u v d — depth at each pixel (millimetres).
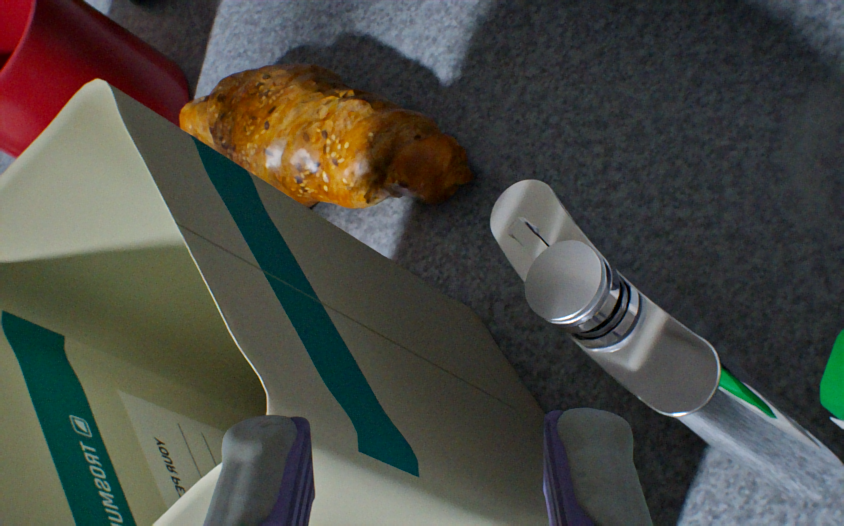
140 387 444
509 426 424
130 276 422
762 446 362
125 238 411
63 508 354
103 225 403
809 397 422
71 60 594
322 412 304
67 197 390
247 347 301
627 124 501
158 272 426
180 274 431
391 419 341
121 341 441
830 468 395
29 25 576
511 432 421
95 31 609
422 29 581
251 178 403
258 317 321
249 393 488
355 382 341
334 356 343
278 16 640
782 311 438
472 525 351
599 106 512
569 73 526
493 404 429
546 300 352
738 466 427
